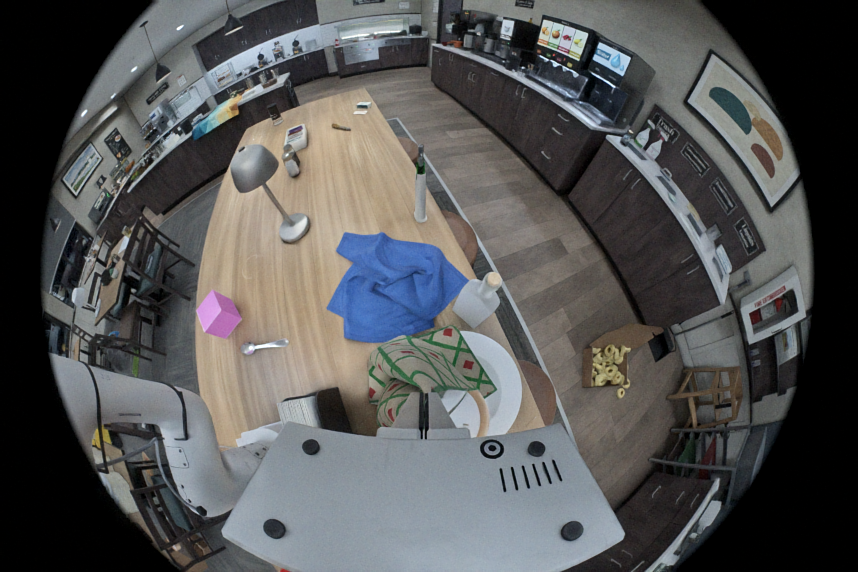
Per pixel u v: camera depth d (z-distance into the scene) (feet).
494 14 5.090
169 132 6.801
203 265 1.572
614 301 4.736
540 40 3.529
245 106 5.013
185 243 5.204
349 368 1.296
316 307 1.463
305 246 1.682
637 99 2.950
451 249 1.701
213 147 5.479
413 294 1.512
